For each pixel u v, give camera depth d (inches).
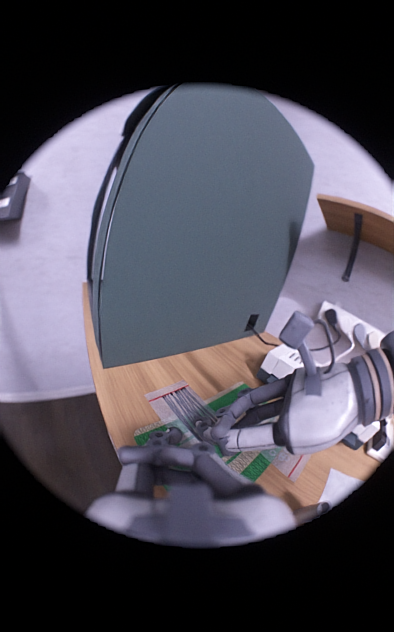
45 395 25.14
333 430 2.50
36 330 20.84
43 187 11.96
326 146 11.28
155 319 10.11
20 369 19.62
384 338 3.00
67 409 26.62
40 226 15.09
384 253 10.63
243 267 13.32
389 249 9.45
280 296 22.53
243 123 6.15
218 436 4.47
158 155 5.43
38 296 19.38
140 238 7.26
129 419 6.73
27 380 21.27
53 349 24.42
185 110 4.16
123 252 7.06
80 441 21.62
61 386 27.97
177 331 11.83
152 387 9.20
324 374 3.91
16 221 11.33
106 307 7.72
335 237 15.51
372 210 6.86
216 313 13.79
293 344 4.23
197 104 4.04
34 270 17.34
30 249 15.46
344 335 15.78
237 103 4.65
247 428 4.33
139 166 5.31
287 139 8.80
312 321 4.03
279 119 6.83
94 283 8.33
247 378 12.45
